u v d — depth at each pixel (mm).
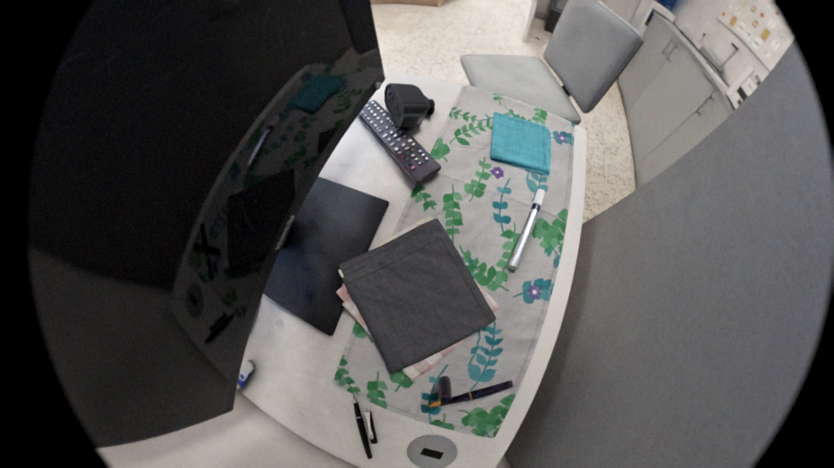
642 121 1126
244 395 251
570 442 213
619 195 1158
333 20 163
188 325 112
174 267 99
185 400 90
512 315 301
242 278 179
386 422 251
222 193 136
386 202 345
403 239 331
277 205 207
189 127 88
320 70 187
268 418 235
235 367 173
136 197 61
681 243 192
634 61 1191
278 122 169
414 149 368
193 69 71
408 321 290
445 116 417
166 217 88
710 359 84
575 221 346
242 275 178
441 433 244
